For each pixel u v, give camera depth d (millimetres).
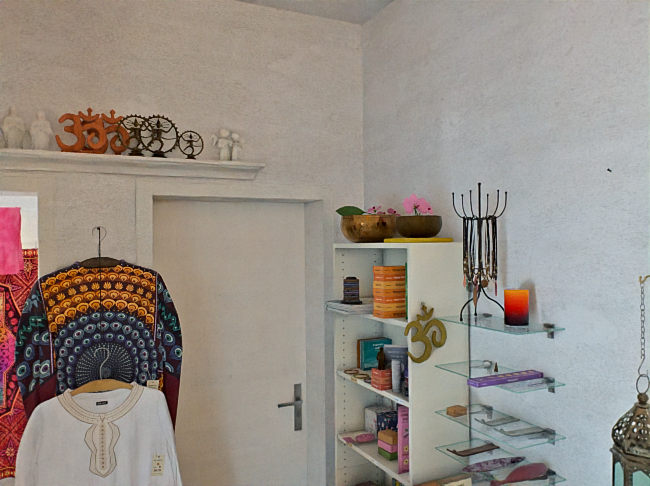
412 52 2270
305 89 2517
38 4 2041
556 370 1623
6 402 4406
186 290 2485
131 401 2047
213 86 2330
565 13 1579
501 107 1813
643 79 1370
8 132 1946
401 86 2346
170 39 2251
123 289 2106
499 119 1822
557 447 1623
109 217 2149
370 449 2185
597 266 1494
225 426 2564
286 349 2699
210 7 2324
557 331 1618
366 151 2623
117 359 2115
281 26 2465
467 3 1959
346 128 2611
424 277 1869
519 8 1737
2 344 4393
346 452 2384
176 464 2131
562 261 1599
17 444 4394
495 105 1838
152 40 2220
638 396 1238
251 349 2620
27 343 1988
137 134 2103
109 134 2149
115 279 2093
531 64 1695
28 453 1914
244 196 2375
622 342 1430
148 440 2082
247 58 2396
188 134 2284
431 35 2152
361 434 2264
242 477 2601
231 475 2577
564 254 1592
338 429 2366
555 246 1621
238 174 2346
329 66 2571
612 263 1453
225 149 2274
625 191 1417
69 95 2087
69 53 2086
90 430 1984
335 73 2585
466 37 1966
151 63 2218
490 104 1860
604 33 1466
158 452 2097
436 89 2127
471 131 1948
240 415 2596
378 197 2528
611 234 1455
